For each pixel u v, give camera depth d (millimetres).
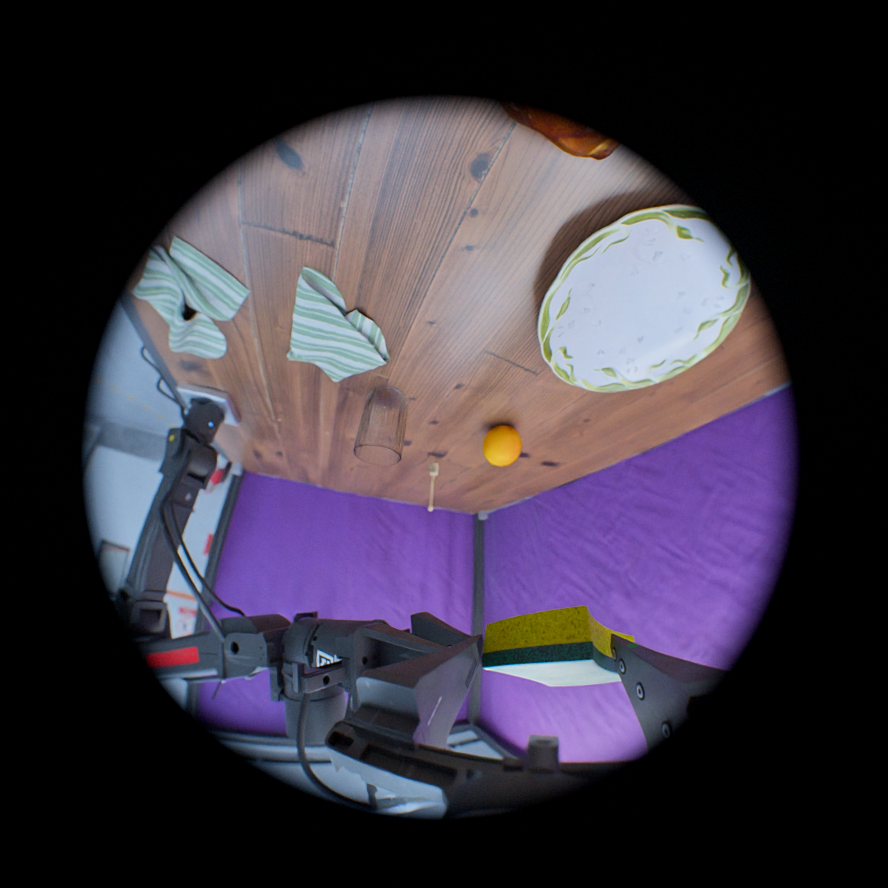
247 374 344
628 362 271
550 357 264
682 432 413
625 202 140
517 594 753
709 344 213
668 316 214
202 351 294
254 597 631
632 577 454
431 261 206
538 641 118
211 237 168
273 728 507
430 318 262
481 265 207
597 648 111
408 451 555
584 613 114
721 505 333
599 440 465
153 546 240
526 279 215
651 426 407
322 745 515
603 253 168
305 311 243
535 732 518
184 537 1948
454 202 161
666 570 394
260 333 277
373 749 77
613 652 115
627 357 269
